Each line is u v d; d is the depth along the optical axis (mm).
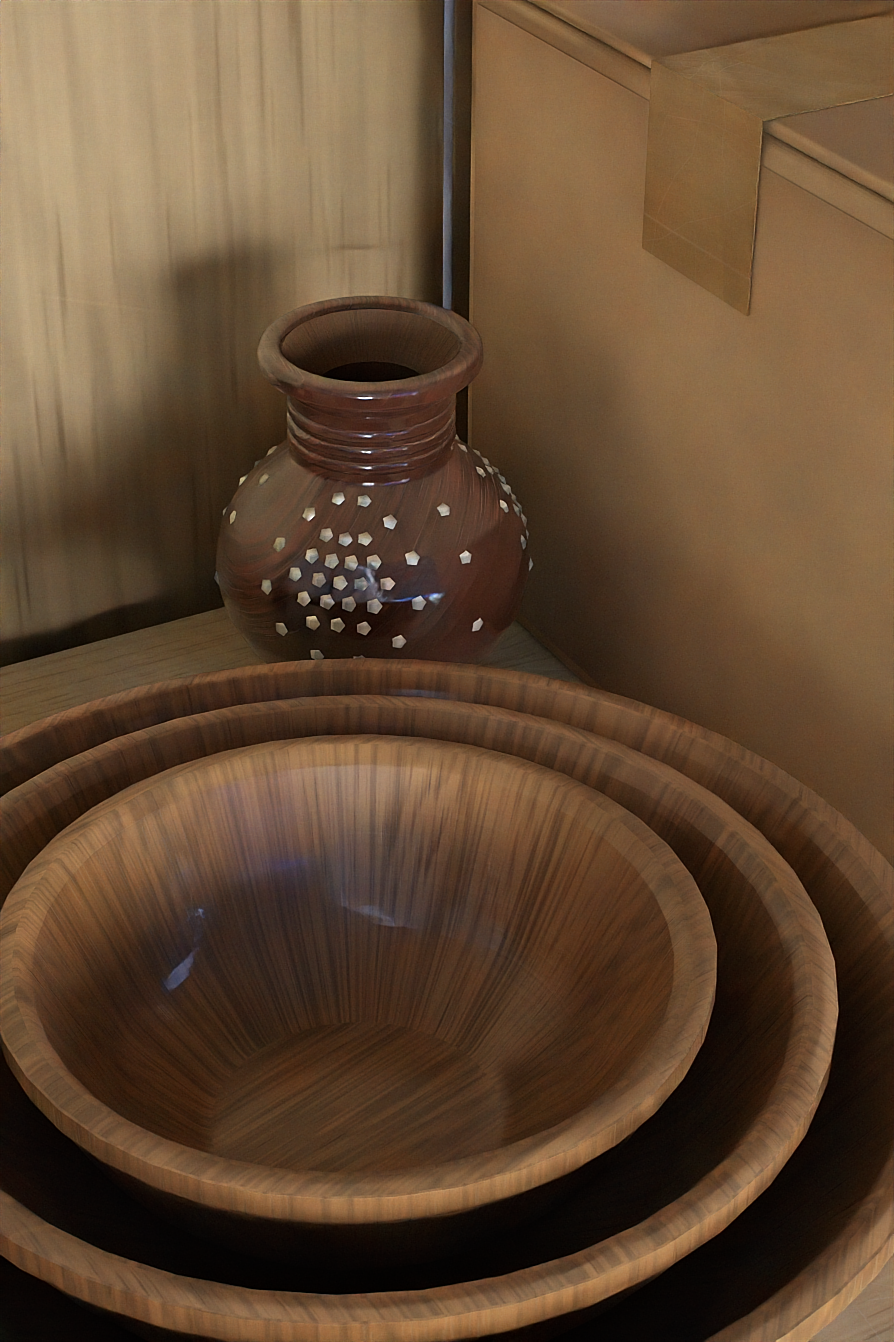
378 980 571
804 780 647
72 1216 509
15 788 567
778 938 528
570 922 553
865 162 564
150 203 722
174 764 584
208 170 726
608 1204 521
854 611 606
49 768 574
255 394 772
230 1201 456
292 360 672
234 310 754
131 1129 465
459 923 570
